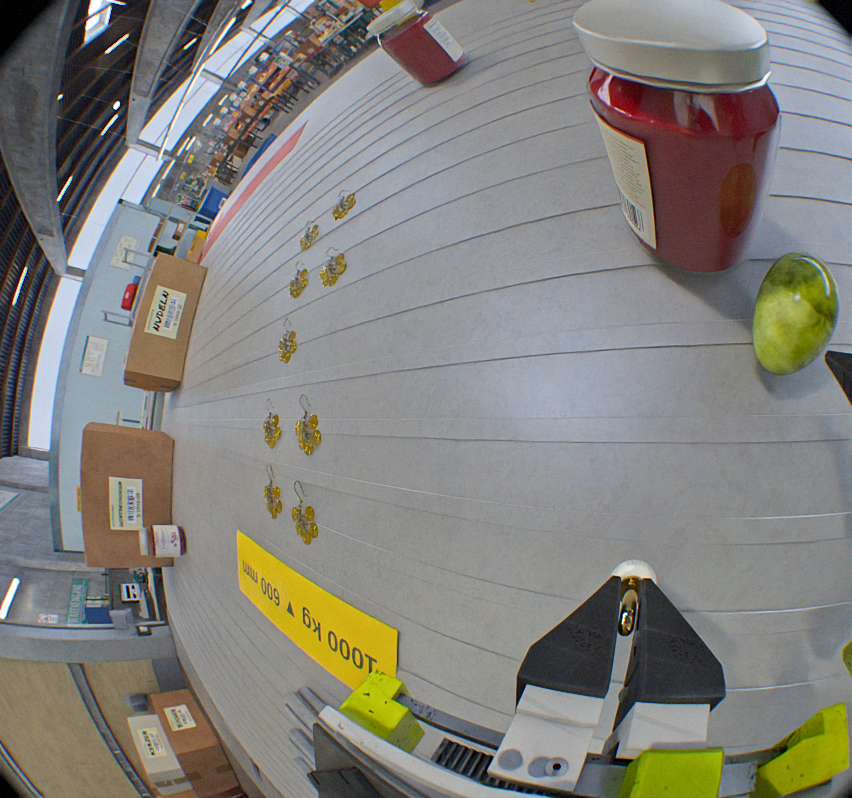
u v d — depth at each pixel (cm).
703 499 10.8
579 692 5.9
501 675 14.8
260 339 38.8
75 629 57.3
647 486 12.5
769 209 8.5
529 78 18.7
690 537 10.8
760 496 9.0
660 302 12.9
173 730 51.3
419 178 24.5
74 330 278.6
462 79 24.1
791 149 6.3
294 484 28.5
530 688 6.6
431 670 17.5
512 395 17.2
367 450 23.3
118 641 65.3
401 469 21.1
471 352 19.0
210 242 95.7
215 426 46.7
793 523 7.6
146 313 65.7
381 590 20.9
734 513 9.7
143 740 40.9
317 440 26.9
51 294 700.0
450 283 20.8
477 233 19.9
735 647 7.9
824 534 6.3
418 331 21.9
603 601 9.3
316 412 27.9
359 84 42.6
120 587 232.0
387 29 17.9
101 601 175.9
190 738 51.8
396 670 19.0
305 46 343.5
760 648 7.0
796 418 8.1
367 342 24.9
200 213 385.0
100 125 474.3
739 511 9.6
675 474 11.8
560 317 16.1
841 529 5.6
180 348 75.4
